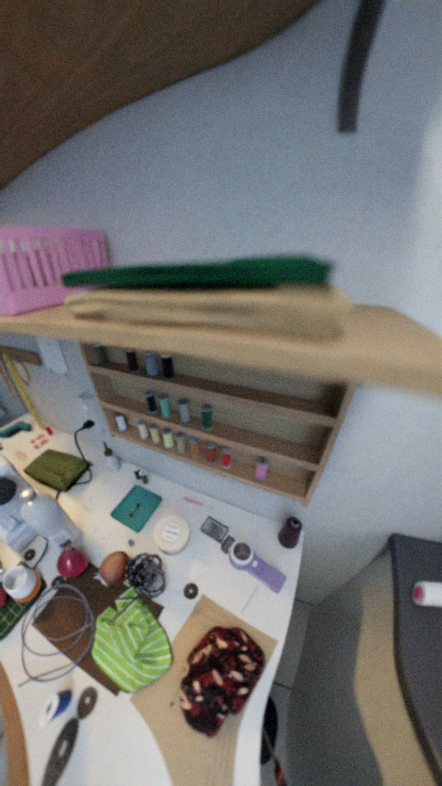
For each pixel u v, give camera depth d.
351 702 0.317
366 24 0.139
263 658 0.329
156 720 0.247
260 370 0.391
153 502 0.673
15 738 0.238
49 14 0.150
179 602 0.443
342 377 0.115
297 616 0.878
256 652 0.339
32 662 0.294
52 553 0.519
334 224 0.248
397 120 0.161
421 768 0.213
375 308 0.245
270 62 0.173
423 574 0.353
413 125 0.158
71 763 0.224
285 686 0.620
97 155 0.311
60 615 0.388
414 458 0.351
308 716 0.429
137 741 0.232
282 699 0.579
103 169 0.321
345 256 0.262
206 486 0.679
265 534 0.583
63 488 0.672
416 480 0.369
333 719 0.346
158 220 0.336
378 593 0.440
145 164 0.295
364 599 0.490
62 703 0.242
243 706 0.263
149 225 0.346
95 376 0.548
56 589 0.437
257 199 0.269
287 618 0.406
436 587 0.294
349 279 0.273
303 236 0.270
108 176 0.326
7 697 0.261
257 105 0.204
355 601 0.533
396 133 0.167
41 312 0.276
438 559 0.371
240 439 0.450
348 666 0.384
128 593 0.451
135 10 0.146
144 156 0.288
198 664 0.298
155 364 0.457
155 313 0.159
